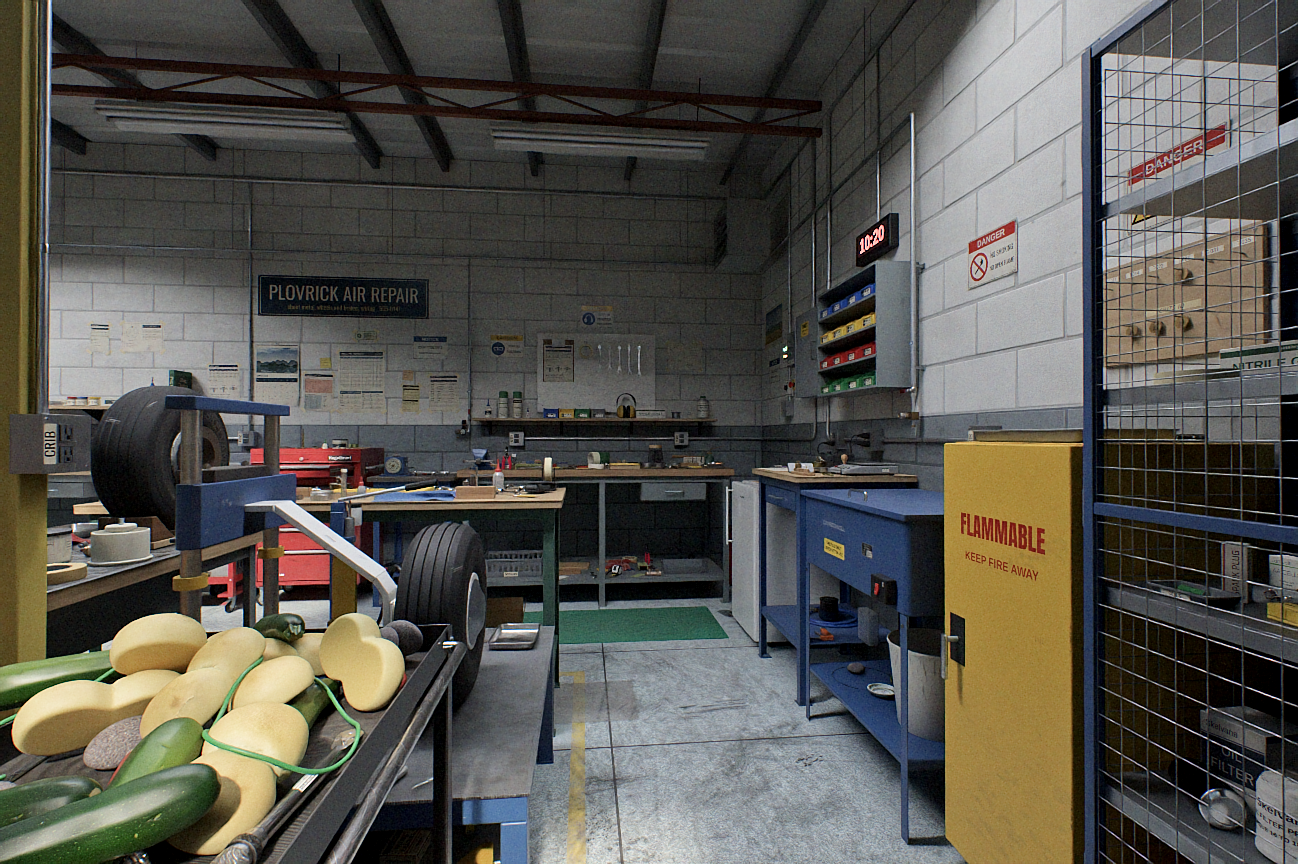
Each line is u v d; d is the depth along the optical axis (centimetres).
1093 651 110.3
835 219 338.6
